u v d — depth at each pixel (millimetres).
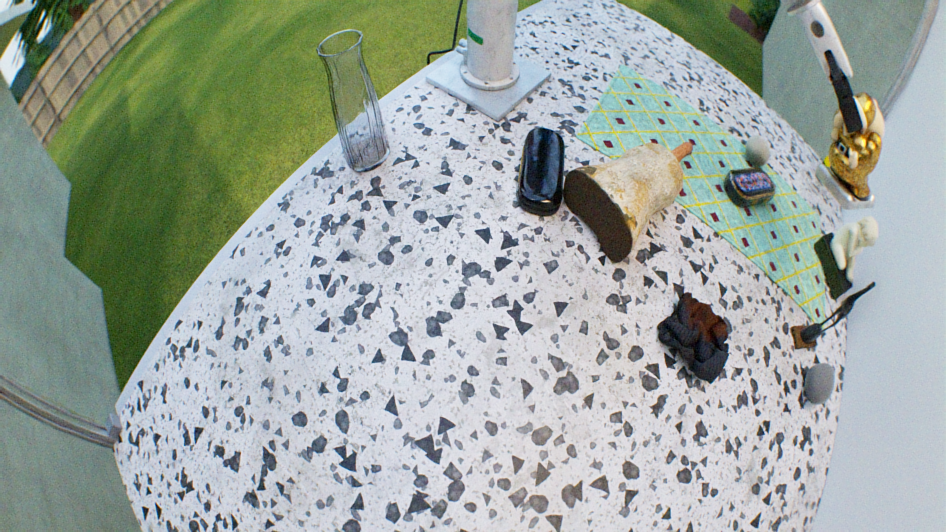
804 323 432
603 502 346
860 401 300
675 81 699
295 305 447
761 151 538
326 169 551
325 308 446
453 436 383
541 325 439
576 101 630
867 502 175
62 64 2457
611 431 382
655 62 731
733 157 590
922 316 173
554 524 338
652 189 451
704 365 375
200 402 380
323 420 385
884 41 329
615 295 457
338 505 343
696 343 409
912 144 223
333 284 461
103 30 3271
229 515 319
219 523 311
